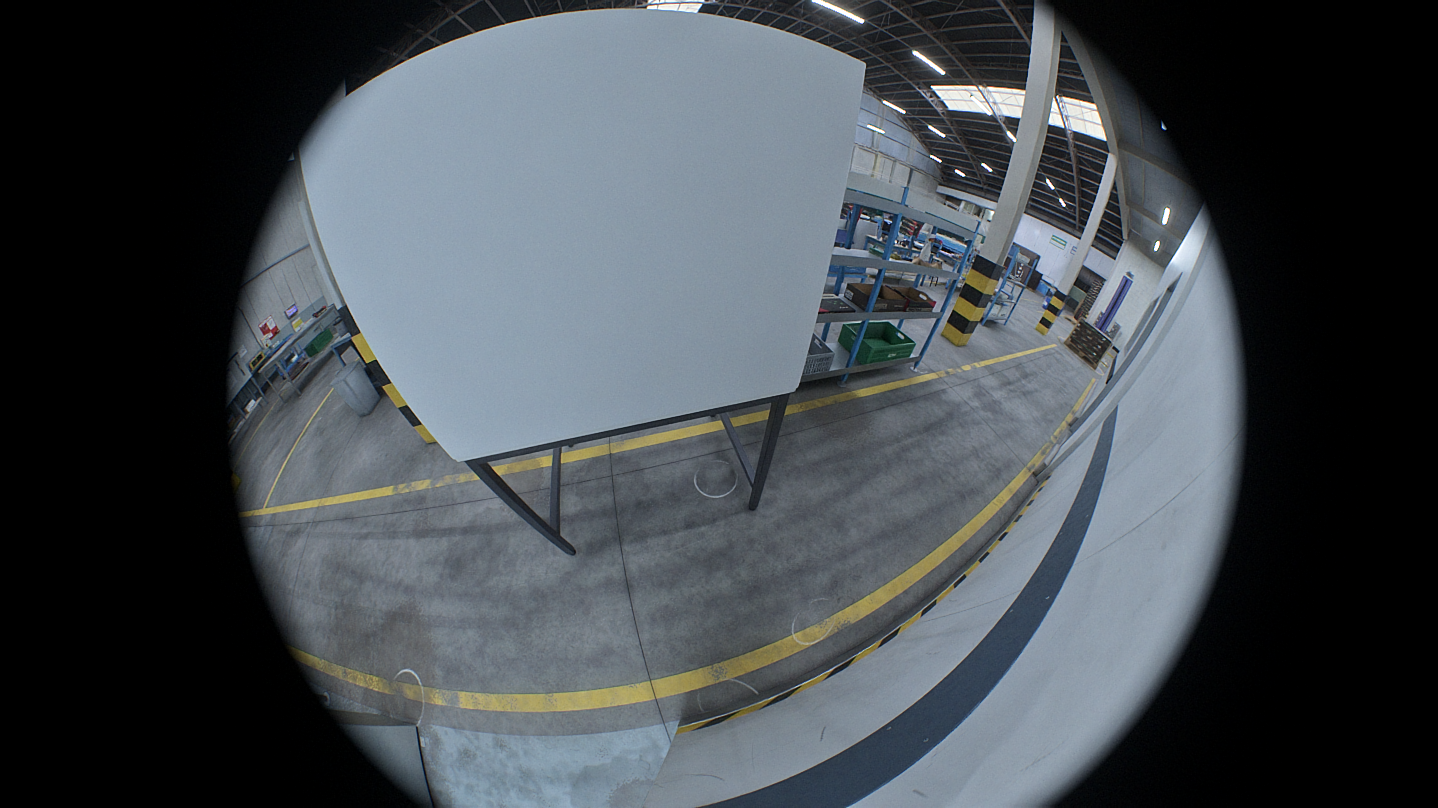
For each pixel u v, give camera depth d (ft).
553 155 0.881
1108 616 0.394
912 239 13.348
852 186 3.661
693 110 0.953
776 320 2.078
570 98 0.716
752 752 1.126
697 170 1.192
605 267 1.390
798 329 2.213
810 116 1.097
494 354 1.420
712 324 1.914
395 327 0.961
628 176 1.100
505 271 1.153
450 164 0.651
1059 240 39.623
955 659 1.189
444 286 1.016
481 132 0.633
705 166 1.188
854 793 0.448
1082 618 0.546
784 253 1.710
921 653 1.653
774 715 1.743
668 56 0.709
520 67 0.497
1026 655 0.683
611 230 1.264
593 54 0.593
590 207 1.137
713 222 1.429
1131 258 12.801
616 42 0.582
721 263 1.627
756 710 2.028
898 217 4.259
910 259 6.128
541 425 1.929
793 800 0.518
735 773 0.884
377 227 0.592
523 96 0.611
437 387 1.339
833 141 1.232
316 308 9.315
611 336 1.696
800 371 2.570
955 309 9.698
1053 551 1.448
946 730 0.575
